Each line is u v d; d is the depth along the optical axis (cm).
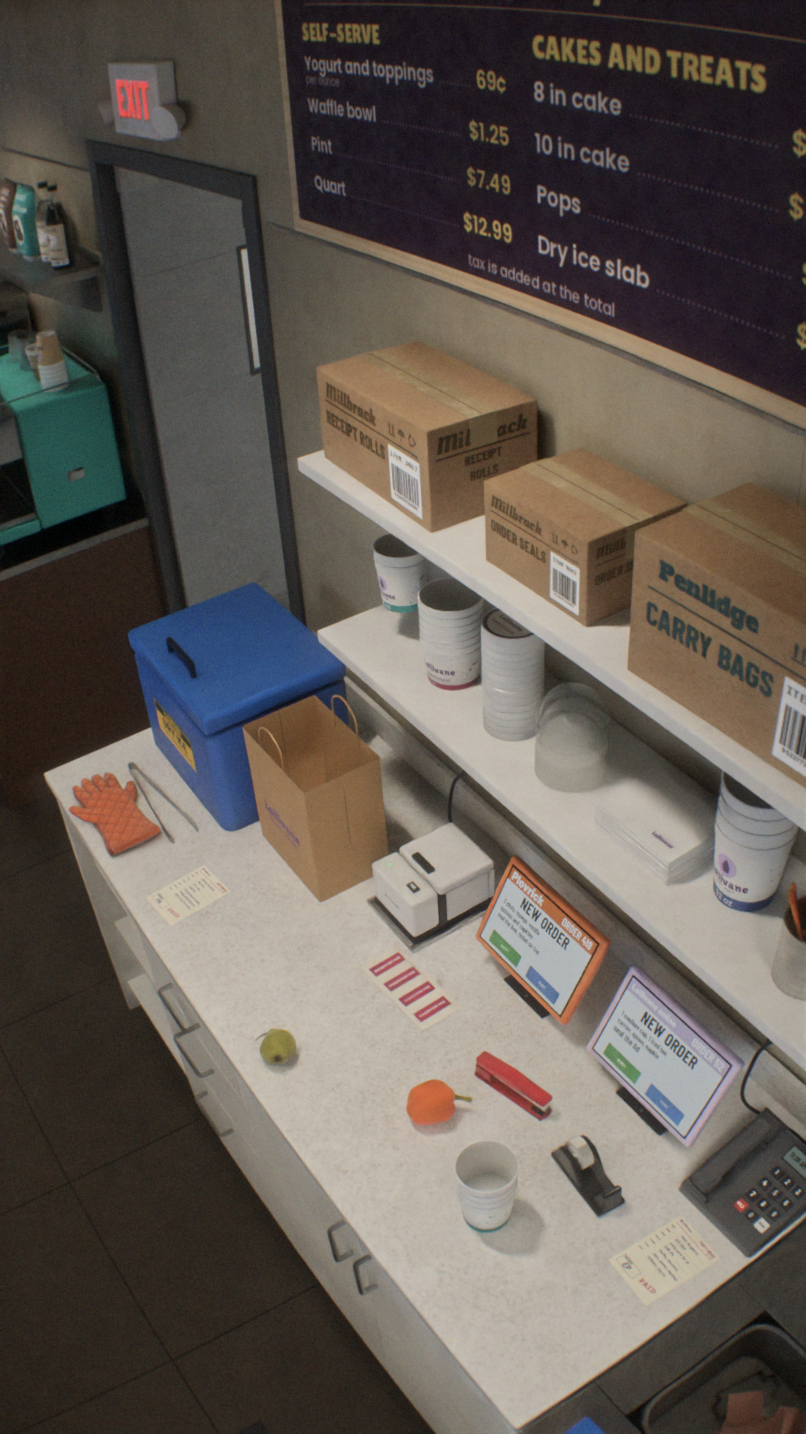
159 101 241.7
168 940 230.8
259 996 218.5
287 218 223.7
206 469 372.2
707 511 137.2
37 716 388.4
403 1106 197.1
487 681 188.7
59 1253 263.5
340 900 237.7
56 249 322.2
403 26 161.6
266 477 389.6
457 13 150.1
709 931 157.8
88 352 372.3
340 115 186.9
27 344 363.4
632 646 143.3
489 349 185.1
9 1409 227.2
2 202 348.5
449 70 157.7
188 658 245.4
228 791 248.4
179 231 324.5
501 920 213.7
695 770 182.1
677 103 125.4
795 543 130.5
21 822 395.2
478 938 218.1
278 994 218.7
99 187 305.5
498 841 246.3
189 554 383.4
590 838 174.1
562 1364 155.9
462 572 167.9
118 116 264.3
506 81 148.7
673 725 139.0
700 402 149.5
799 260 121.4
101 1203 276.0
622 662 147.7
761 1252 168.2
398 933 228.2
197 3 218.0
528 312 168.0
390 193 184.6
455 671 201.9
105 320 345.1
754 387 136.1
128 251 318.3
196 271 335.0
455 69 156.5
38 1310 249.9
